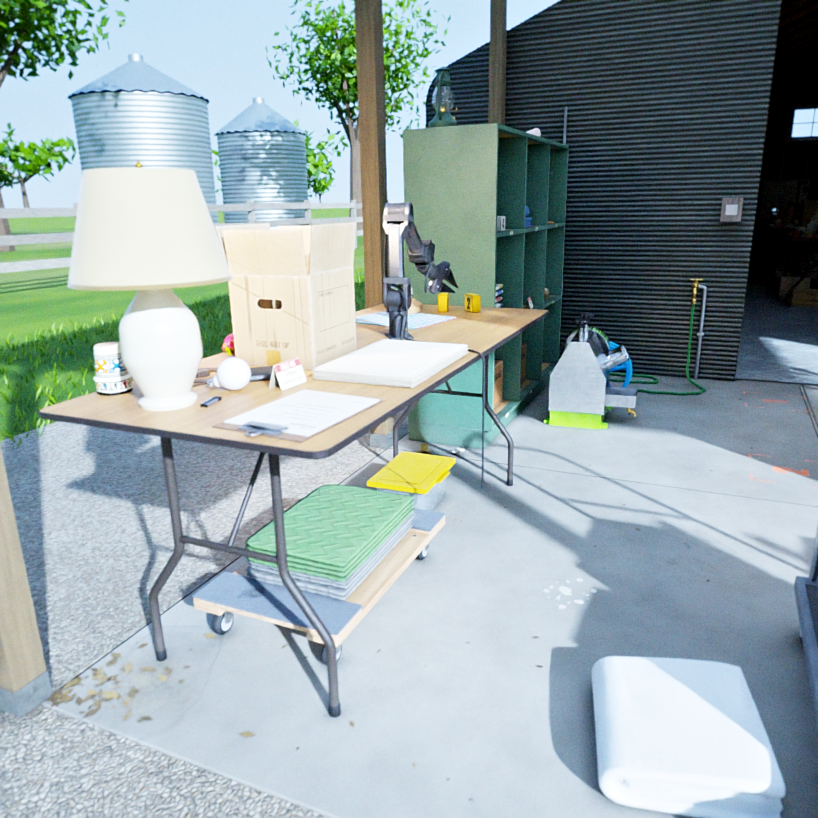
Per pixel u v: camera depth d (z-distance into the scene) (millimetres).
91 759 1529
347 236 1952
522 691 1715
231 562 2418
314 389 1688
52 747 1566
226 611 1946
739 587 2152
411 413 3504
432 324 2542
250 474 3142
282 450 1287
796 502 2741
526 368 4217
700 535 2489
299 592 1588
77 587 2229
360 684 1752
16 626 1627
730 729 1424
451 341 2237
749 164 4180
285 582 1584
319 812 1387
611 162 4498
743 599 2088
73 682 1776
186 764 1511
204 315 7794
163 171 1369
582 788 1428
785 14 6875
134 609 2101
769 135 14871
